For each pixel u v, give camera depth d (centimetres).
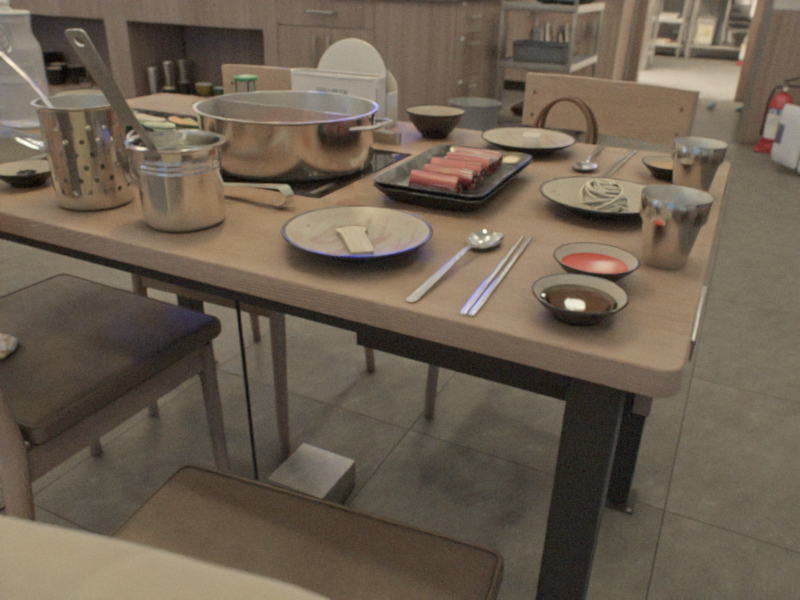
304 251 76.2
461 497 146.6
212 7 414.8
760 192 365.8
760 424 173.6
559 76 166.1
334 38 386.7
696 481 153.2
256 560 72.2
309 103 121.5
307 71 137.9
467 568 71.8
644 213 72.6
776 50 445.1
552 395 70.9
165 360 111.8
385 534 76.1
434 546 74.4
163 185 77.5
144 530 75.4
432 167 95.9
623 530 139.0
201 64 498.3
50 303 125.2
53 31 550.9
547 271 72.7
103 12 453.9
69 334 115.8
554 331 60.4
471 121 369.9
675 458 160.4
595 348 57.8
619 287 63.5
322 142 98.7
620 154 122.1
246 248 76.6
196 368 121.8
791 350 209.0
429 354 75.9
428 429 168.3
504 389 185.4
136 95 468.6
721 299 241.3
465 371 74.6
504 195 97.5
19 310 122.2
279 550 73.5
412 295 65.7
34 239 92.3
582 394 64.0
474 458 158.6
